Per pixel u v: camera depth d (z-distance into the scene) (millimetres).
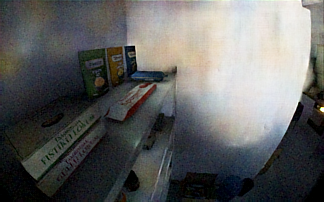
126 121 301
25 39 222
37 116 156
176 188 1234
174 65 852
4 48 155
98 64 437
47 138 113
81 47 481
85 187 119
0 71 150
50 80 340
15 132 100
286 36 536
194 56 795
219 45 725
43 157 95
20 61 217
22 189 63
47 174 91
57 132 129
